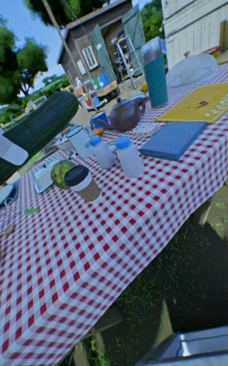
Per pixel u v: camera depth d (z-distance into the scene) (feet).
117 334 2.183
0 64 42.249
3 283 0.976
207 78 1.958
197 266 2.344
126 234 0.841
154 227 0.971
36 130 0.487
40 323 0.714
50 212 1.342
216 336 1.513
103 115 2.227
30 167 10.886
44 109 0.497
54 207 1.373
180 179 0.951
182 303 2.115
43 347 0.780
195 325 1.913
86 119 14.459
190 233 2.742
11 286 0.929
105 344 2.162
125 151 1.025
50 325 0.757
